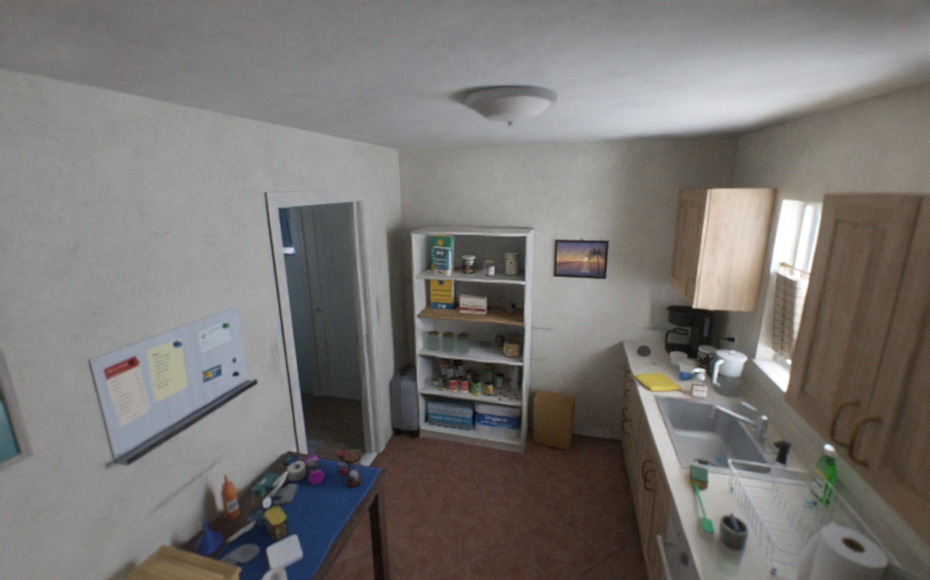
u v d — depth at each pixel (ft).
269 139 6.140
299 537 5.102
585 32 2.635
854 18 2.463
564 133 7.766
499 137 8.277
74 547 3.901
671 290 9.633
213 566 4.238
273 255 6.304
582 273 10.080
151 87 3.905
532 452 10.378
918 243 2.782
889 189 4.428
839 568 3.308
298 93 4.227
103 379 4.054
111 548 4.228
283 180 6.481
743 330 7.869
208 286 5.220
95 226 3.943
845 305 3.483
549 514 8.416
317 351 12.952
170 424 4.775
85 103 3.814
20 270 3.418
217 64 3.213
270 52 2.946
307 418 12.038
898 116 4.355
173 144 4.671
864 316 3.280
